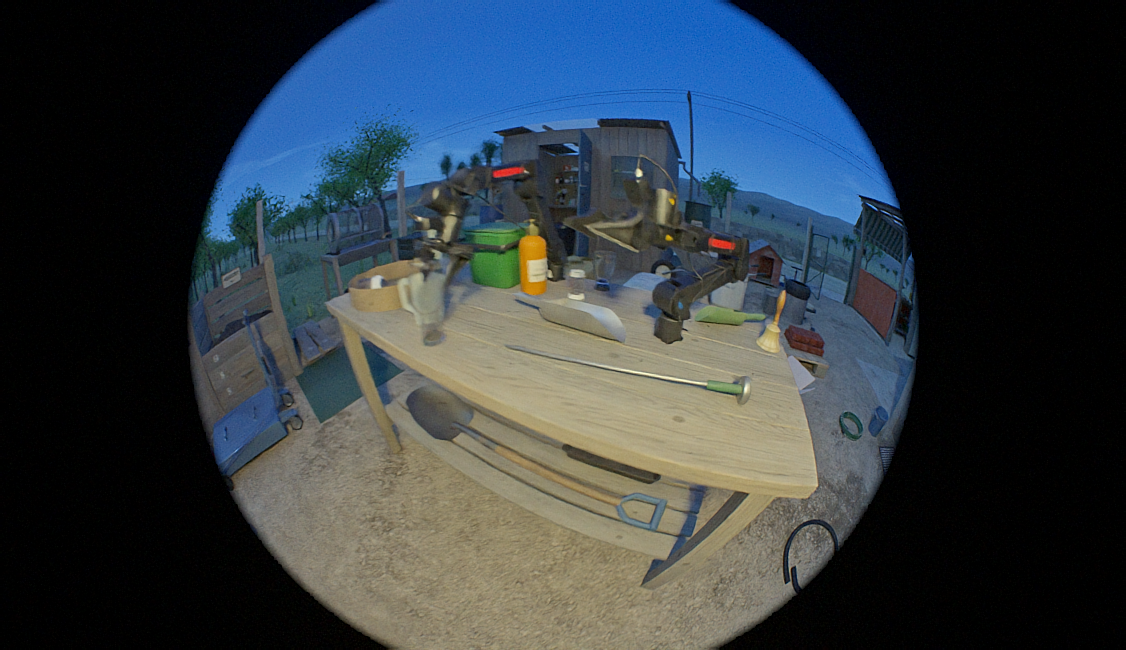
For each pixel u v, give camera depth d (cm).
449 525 88.5
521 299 76.5
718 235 56.5
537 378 51.7
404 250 324.7
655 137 331.8
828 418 120.5
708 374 51.7
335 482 91.5
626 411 43.6
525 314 77.0
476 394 48.5
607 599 59.9
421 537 79.9
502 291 93.4
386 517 84.1
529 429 113.8
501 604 57.6
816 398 143.4
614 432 39.5
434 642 33.4
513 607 56.8
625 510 77.1
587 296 90.2
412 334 65.4
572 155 603.1
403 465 113.7
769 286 422.0
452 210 56.9
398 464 113.6
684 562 45.6
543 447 104.9
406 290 80.0
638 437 38.3
